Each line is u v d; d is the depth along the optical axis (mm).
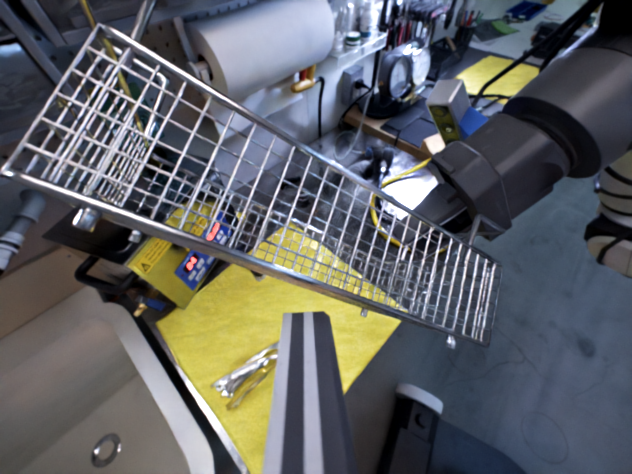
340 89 967
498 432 1199
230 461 683
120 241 441
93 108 73
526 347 1400
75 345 636
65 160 70
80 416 775
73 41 315
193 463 470
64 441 758
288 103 724
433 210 224
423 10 848
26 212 471
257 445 472
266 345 568
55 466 728
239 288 646
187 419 506
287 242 721
